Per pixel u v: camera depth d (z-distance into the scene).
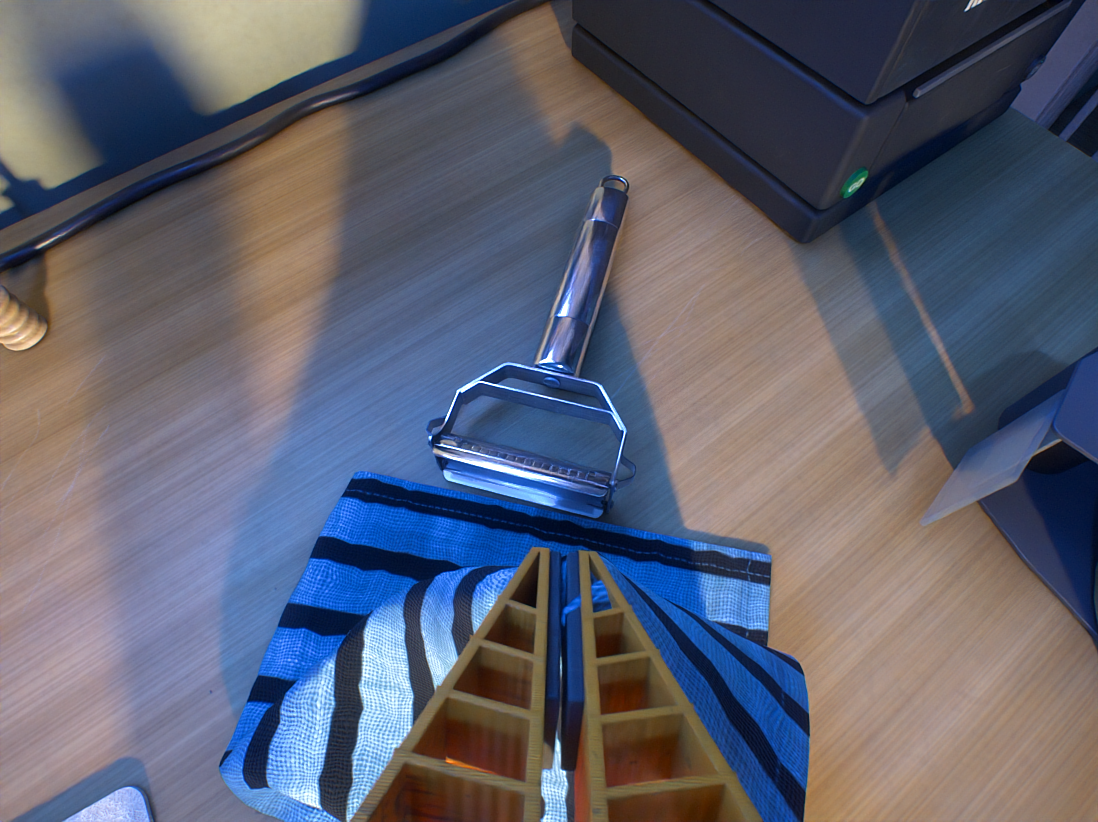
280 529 0.233
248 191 0.316
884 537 0.229
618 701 0.081
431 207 0.308
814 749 0.197
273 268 0.292
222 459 0.247
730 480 0.240
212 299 0.284
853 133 0.235
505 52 0.366
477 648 0.079
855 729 0.200
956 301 0.278
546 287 0.284
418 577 0.221
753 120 0.272
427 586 0.159
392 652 0.177
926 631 0.213
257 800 0.184
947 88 0.251
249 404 0.258
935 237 0.296
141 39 0.300
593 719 0.069
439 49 0.357
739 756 0.097
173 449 0.249
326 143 0.331
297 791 0.175
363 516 0.229
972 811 0.188
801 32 0.229
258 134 0.326
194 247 0.299
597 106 0.342
